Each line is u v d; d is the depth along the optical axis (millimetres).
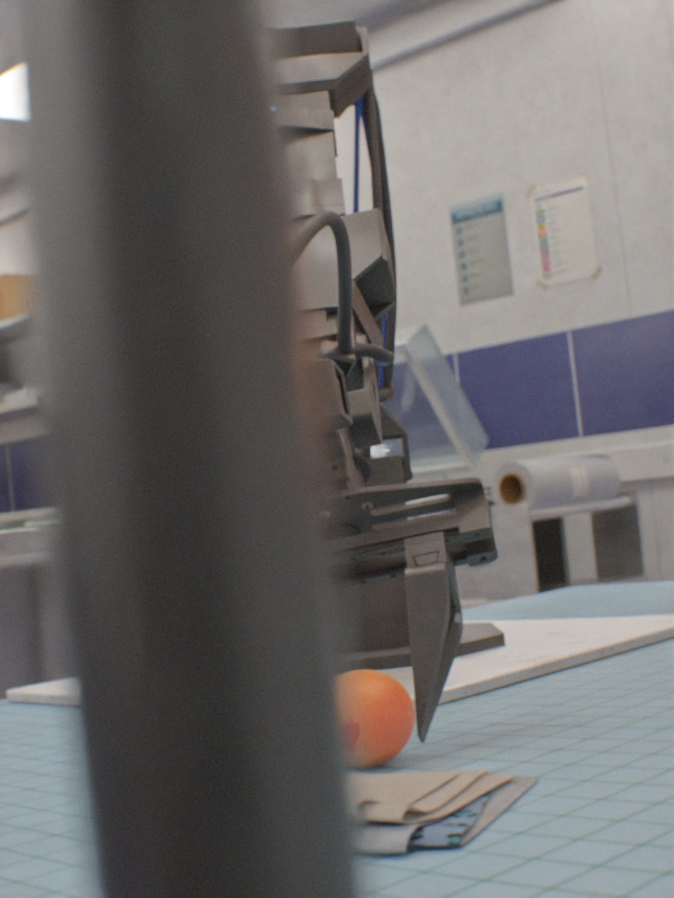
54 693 963
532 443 4246
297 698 80
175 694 78
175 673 78
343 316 688
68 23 80
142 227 79
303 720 80
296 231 85
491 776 549
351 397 692
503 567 3499
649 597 1300
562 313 4145
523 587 3457
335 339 731
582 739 631
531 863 431
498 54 4264
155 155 79
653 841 438
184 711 78
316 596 82
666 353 3898
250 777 78
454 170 4413
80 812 83
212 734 78
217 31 81
